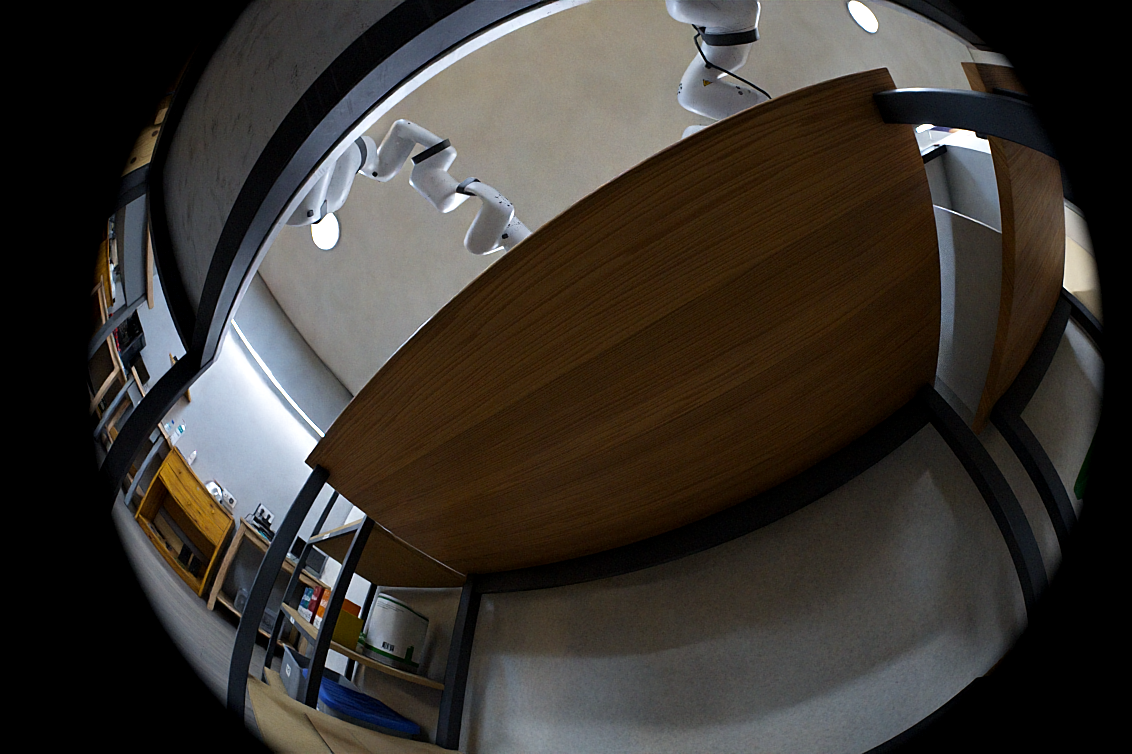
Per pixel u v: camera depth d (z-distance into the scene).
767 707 0.232
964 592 0.132
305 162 0.113
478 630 0.665
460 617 0.620
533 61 1.413
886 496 0.390
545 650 0.540
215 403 1.268
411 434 0.440
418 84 0.120
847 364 0.365
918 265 0.278
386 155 0.547
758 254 0.297
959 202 0.355
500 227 0.637
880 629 0.221
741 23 0.265
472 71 1.417
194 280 0.150
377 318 2.372
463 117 1.600
